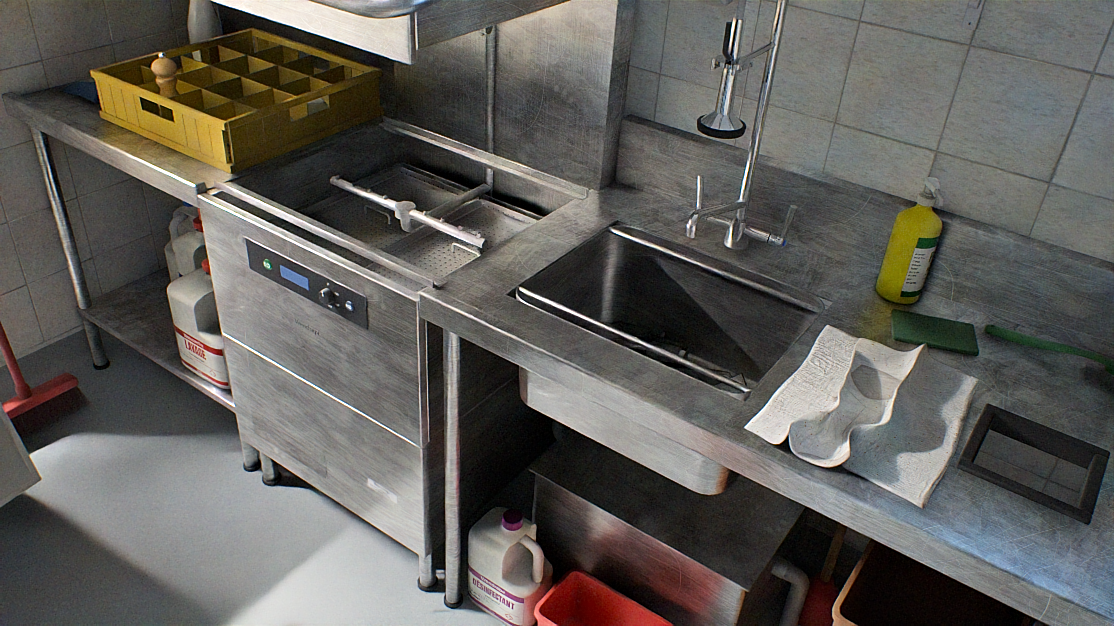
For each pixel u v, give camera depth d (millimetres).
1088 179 1588
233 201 2039
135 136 2204
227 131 2020
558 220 1971
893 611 1925
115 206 2748
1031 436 1466
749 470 1377
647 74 2018
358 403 1951
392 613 2131
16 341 2644
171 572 2192
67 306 2738
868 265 1860
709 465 1605
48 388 2560
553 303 1696
